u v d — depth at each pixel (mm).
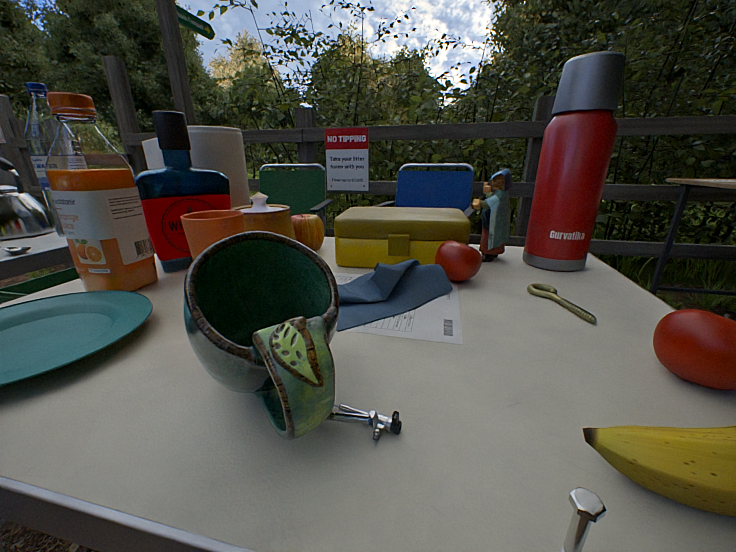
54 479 176
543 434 203
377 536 149
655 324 336
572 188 449
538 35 11980
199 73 15954
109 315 348
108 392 242
